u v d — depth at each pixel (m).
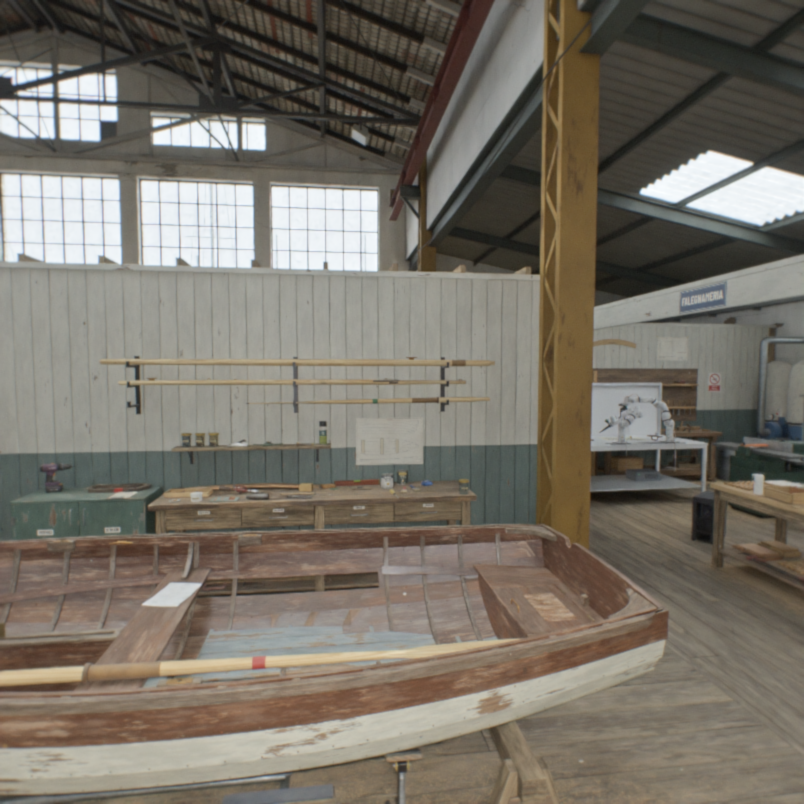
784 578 4.457
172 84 12.535
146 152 12.549
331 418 4.792
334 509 4.261
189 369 4.605
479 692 1.650
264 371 4.691
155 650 2.010
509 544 2.946
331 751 1.611
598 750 2.683
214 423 4.663
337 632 2.626
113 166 12.473
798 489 4.600
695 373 9.834
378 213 13.458
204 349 4.612
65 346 4.463
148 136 12.534
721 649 3.666
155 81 12.482
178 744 1.486
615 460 9.288
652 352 9.716
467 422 4.960
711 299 5.110
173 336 4.571
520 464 5.053
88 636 2.117
